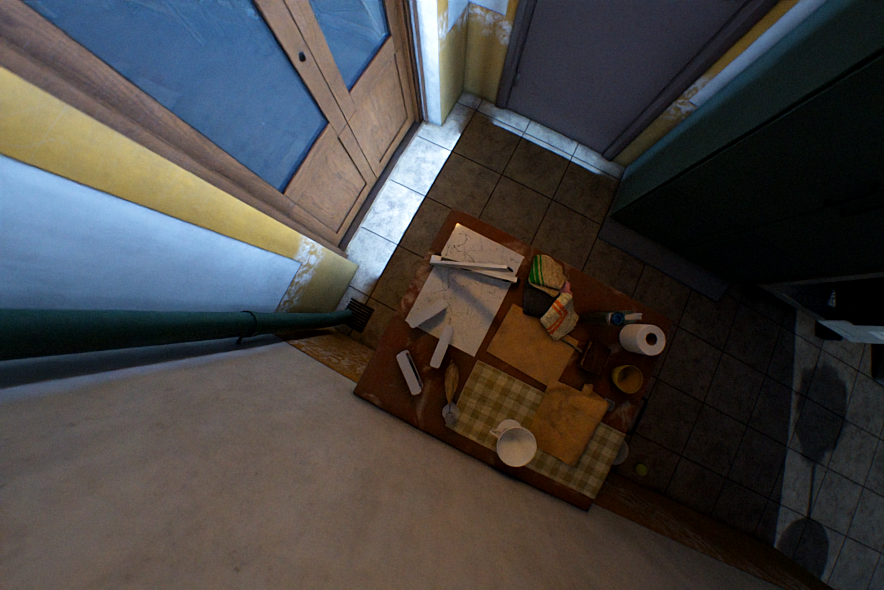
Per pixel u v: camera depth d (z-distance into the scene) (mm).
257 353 782
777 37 759
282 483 411
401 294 1552
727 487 1412
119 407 371
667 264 1546
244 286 784
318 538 354
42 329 313
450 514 536
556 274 863
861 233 804
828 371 1482
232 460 401
